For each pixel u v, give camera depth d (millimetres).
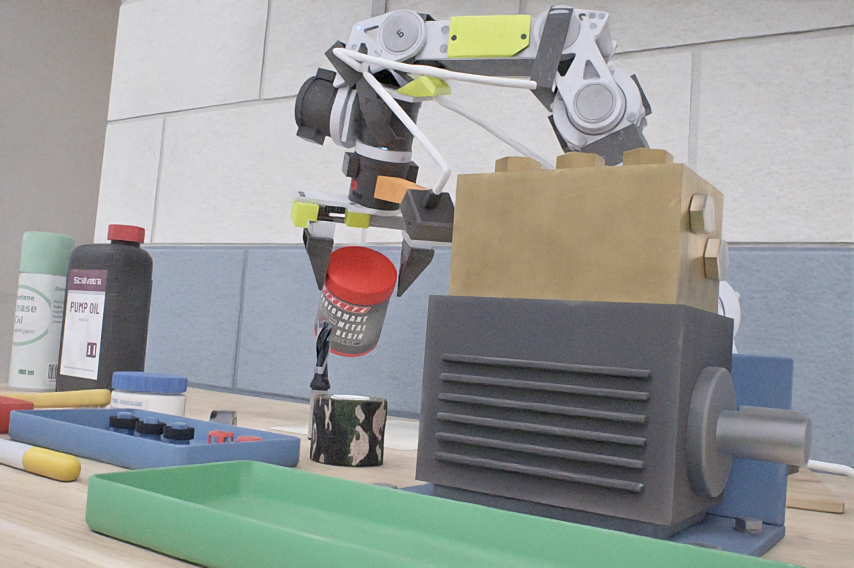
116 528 369
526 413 450
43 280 1042
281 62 1299
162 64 1461
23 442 626
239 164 1328
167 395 826
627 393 416
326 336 798
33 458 503
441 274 1100
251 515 434
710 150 923
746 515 494
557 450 433
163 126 1445
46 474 496
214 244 1346
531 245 470
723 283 697
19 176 2541
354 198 839
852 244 837
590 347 434
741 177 901
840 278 837
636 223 437
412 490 518
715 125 922
